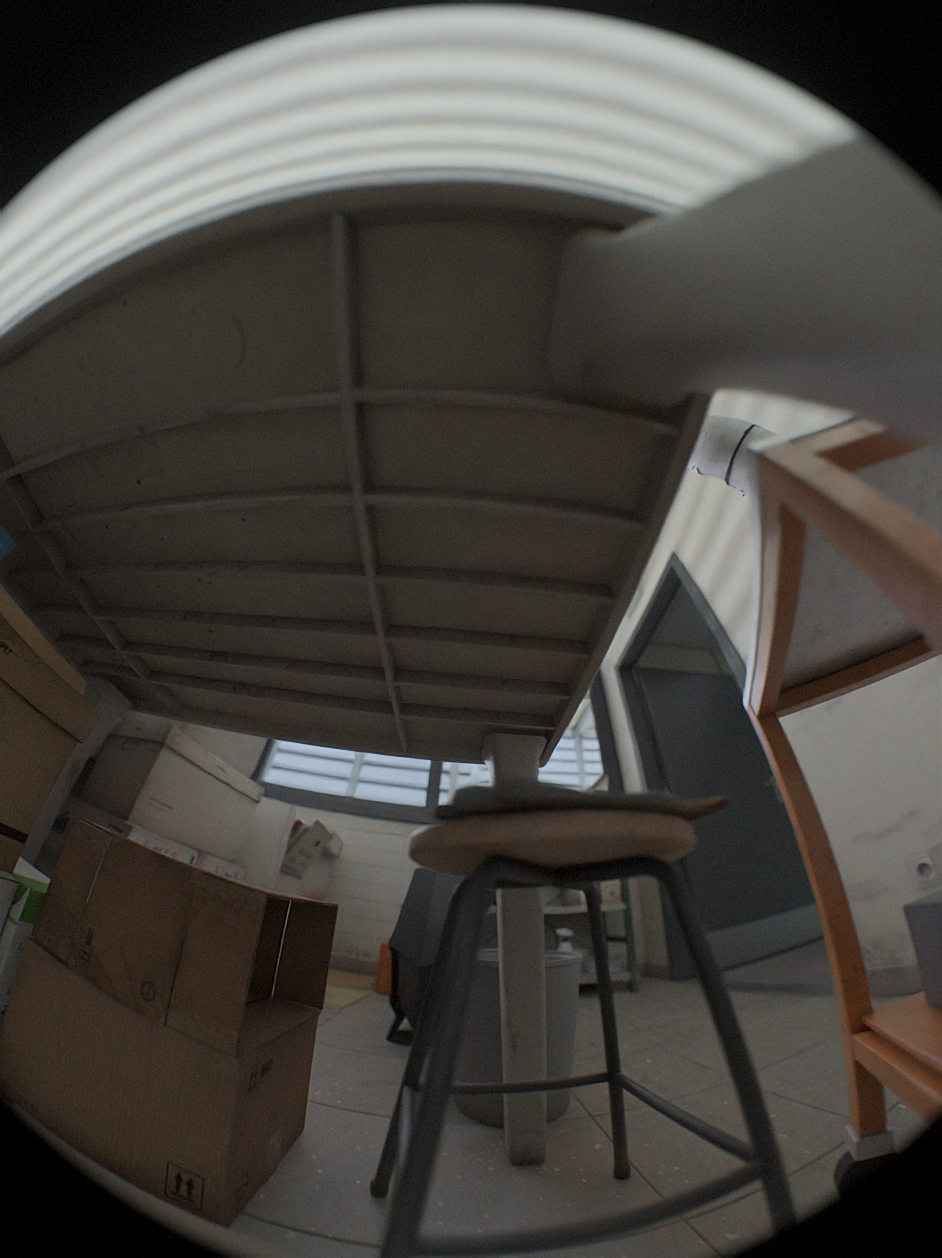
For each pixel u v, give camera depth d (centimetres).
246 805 93.2
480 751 69.9
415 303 19.3
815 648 32.2
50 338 14.2
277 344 20.9
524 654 48.9
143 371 20.1
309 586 41.3
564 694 51.5
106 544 35.1
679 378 13.3
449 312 19.9
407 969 69.5
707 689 238.5
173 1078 13.0
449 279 18.0
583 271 13.9
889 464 15.9
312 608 44.1
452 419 26.6
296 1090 23.2
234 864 84.3
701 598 151.5
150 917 22.4
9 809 19.8
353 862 175.7
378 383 24.1
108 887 23.0
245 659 51.3
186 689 63.2
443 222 14.7
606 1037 27.0
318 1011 32.9
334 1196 11.7
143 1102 10.2
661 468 26.6
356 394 22.7
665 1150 18.2
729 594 131.8
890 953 38.1
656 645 319.1
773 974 86.0
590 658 44.3
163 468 28.2
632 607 229.0
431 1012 27.5
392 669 49.7
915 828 44.0
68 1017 12.4
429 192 11.5
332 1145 19.9
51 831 45.5
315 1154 17.5
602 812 22.4
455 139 59.8
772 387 8.0
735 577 127.7
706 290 6.6
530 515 30.5
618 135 46.9
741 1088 10.6
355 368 21.9
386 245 15.8
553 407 23.1
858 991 14.9
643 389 19.2
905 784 49.6
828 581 25.3
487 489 31.4
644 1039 58.5
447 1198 13.7
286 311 18.9
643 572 33.2
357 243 15.5
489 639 44.8
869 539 11.1
